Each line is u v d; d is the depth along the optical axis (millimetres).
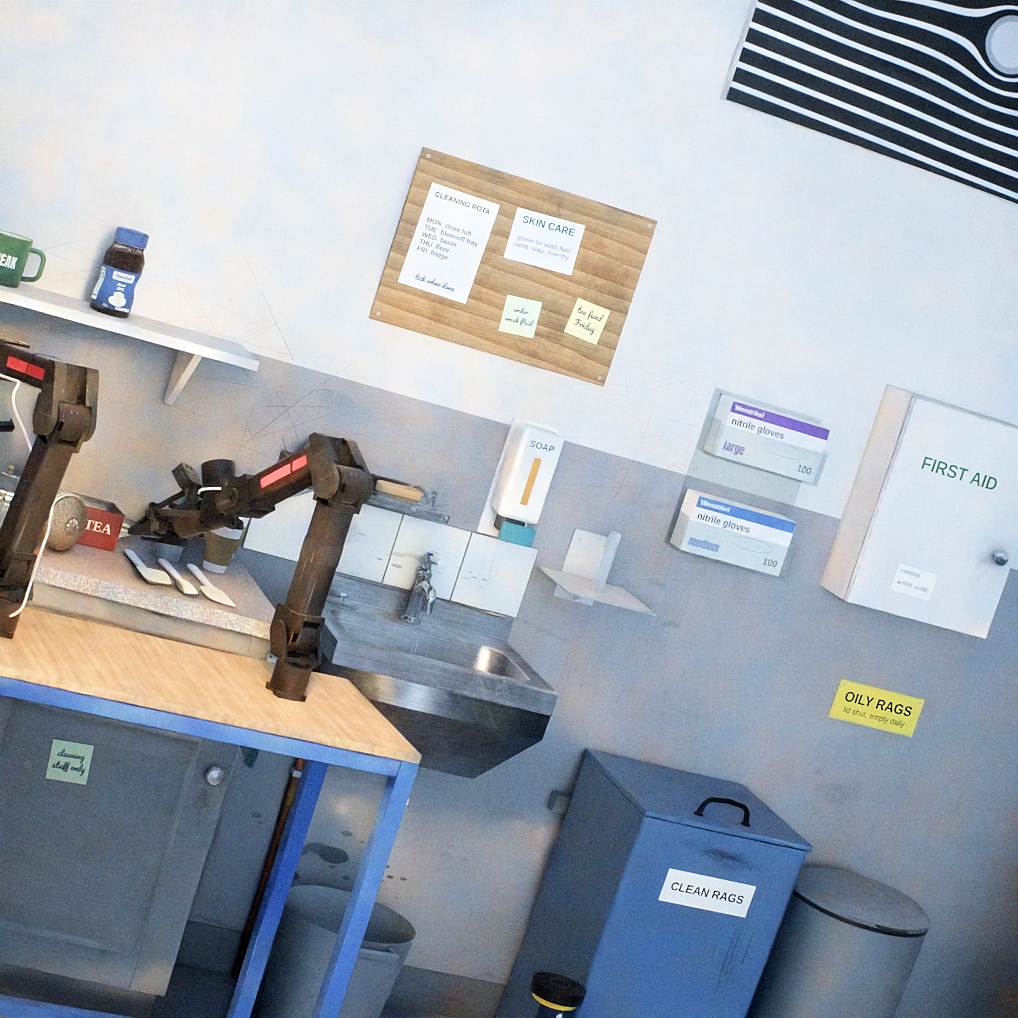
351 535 4944
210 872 5034
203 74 4652
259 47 4670
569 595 5110
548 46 4831
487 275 4892
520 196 4873
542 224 4898
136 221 4682
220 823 5016
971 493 5158
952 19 5027
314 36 4695
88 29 4569
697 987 4938
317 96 4725
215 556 4565
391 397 4909
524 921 5264
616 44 4869
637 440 5079
